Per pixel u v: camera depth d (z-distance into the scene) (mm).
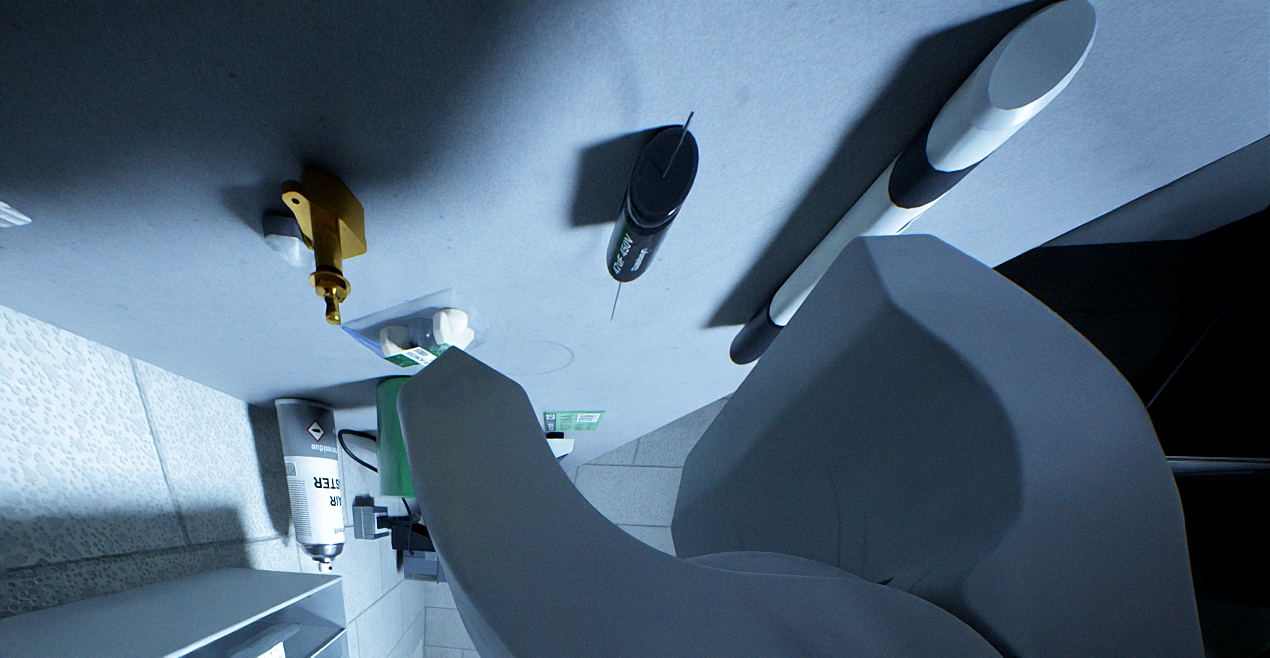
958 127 76
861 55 76
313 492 409
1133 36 71
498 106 89
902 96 83
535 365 253
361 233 122
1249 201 665
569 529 52
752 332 165
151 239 142
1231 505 903
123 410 275
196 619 230
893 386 57
